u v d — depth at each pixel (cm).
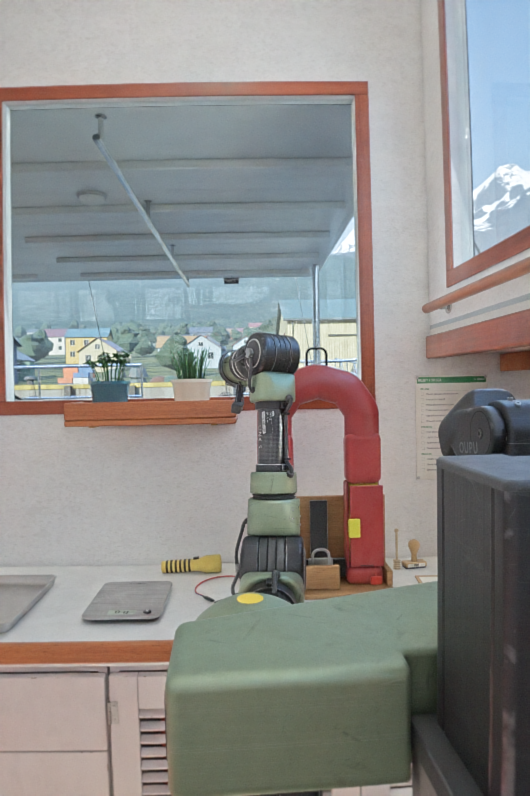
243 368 95.7
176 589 138.3
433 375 159.4
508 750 26.5
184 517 158.6
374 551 134.2
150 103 160.0
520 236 102.8
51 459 157.6
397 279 159.0
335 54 157.7
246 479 158.9
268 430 90.6
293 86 156.8
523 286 103.7
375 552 134.2
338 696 34.1
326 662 35.4
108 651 104.5
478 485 29.2
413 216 158.8
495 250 113.6
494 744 27.5
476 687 29.6
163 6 156.4
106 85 155.7
